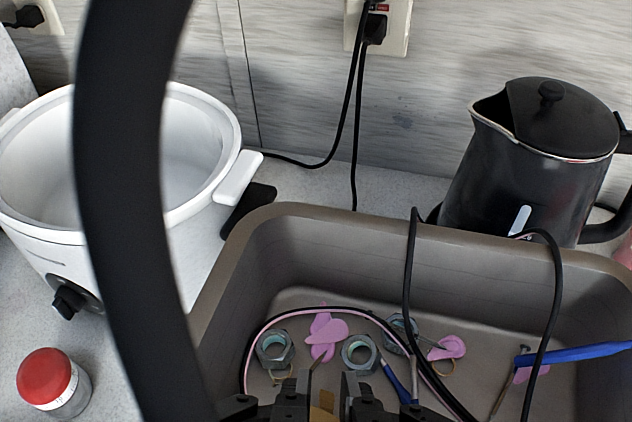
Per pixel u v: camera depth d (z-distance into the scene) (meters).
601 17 0.423
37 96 0.588
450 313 0.388
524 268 0.326
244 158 0.411
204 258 0.427
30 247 0.386
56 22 0.613
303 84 0.598
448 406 0.338
